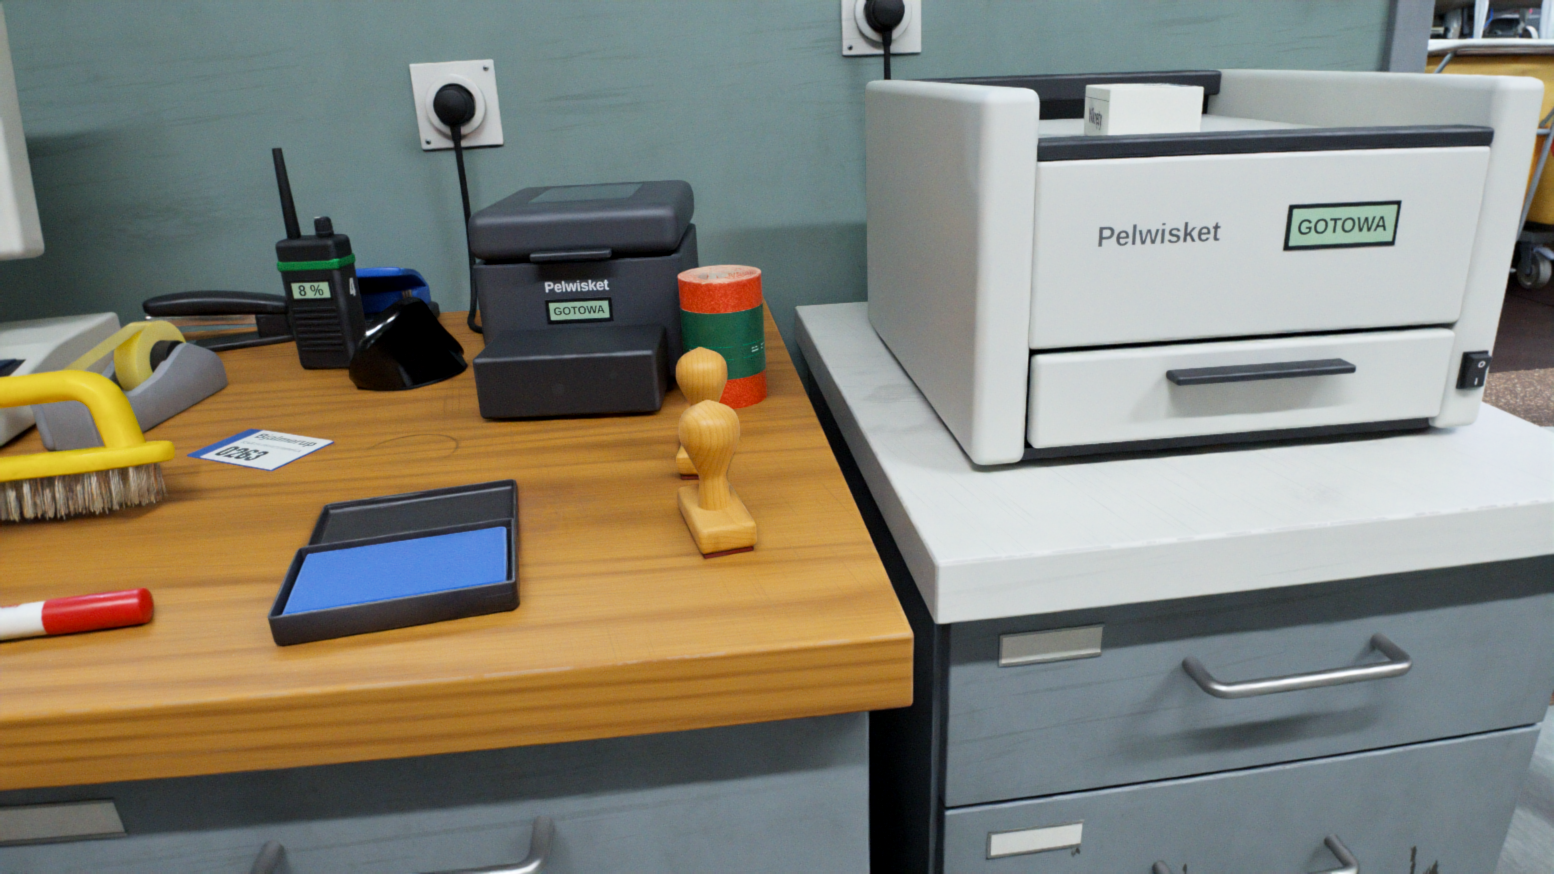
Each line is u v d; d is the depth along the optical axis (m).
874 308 0.923
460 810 0.459
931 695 0.610
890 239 0.823
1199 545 0.537
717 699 0.423
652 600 0.458
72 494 0.549
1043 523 0.558
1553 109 3.274
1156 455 0.643
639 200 0.737
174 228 0.991
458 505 0.561
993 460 0.619
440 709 0.409
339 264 0.815
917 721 0.659
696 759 0.464
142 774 0.404
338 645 0.431
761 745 0.465
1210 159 0.562
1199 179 0.566
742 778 0.471
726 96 1.009
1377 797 0.660
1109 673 0.592
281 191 0.805
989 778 0.611
